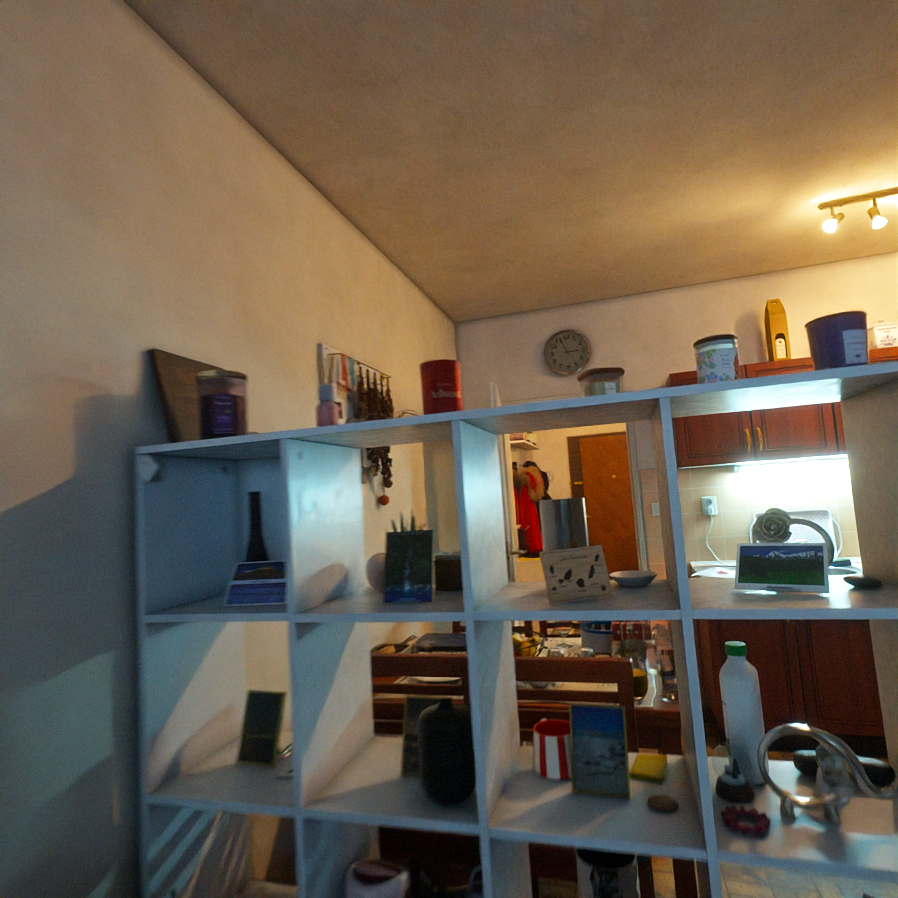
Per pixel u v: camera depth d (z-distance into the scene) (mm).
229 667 1491
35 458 1087
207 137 1658
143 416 1340
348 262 2493
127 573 1260
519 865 1210
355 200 2373
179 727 1316
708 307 3633
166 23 1475
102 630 1190
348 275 2481
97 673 1171
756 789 1077
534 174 2271
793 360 3192
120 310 1306
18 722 1018
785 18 1596
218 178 1688
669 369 3675
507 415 1062
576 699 1469
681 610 943
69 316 1182
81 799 1117
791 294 3503
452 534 3606
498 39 1593
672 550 1000
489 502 1248
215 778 1269
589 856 1162
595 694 1455
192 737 1351
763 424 3218
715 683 2971
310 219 2200
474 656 1036
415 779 1196
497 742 1127
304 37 1543
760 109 1975
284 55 1599
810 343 1026
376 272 2789
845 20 1621
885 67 1820
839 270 3439
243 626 1558
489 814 1026
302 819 1112
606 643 2164
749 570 1085
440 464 3497
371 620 1098
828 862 866
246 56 1594
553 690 1488
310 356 2105
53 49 1208
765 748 1003
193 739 1353
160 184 1462
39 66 1174
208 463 1483
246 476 1589
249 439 1200
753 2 1535
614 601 1049
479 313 3932
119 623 1230
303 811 1113
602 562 1111
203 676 1401
